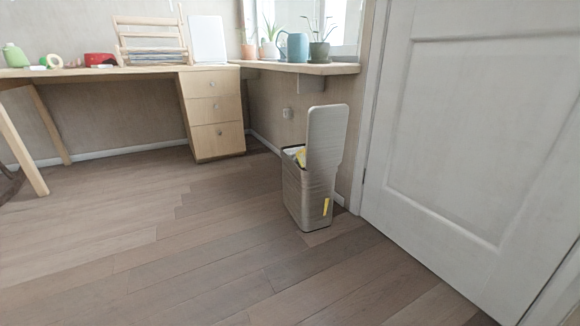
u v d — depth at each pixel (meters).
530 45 0.561
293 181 1.138
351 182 1.233
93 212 1.318
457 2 0.664
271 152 2.105
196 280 0.913
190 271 0.951
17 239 1.128
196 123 1.716
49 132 1.763
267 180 1.636
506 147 0.639
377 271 0.942
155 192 1.506
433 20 0.730
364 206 1.210
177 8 1.896
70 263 0.994
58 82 1.690
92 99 1.864
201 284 0.896
